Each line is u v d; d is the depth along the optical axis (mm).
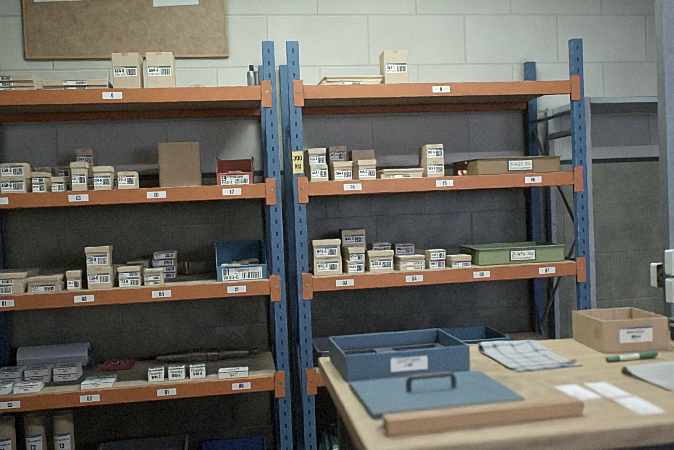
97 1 3106
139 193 2667
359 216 3325
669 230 1989
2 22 3061
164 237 3190
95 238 3144
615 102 3054
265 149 3195
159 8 3147
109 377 2775
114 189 2653
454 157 3388
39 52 3075
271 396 3283
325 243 2834
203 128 3204
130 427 3189
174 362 3091
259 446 3206
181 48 3166
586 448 1190
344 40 3292
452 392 1408
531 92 2895
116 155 3149
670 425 1213
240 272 2785
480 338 3254
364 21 3304
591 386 1453
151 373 2756
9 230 3088
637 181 3537
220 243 3110
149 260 3033
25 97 2596
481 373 1550
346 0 3288
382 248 3116
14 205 2600
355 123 3310
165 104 2972
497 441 1166
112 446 3046
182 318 3212
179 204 3196
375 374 1585
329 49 3282
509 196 3436
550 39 3447
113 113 3098
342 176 2837
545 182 2914
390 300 3358
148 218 3177
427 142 3366
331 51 3284
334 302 3317
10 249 3091
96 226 3144
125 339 3176
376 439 1189
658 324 1758
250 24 3224
